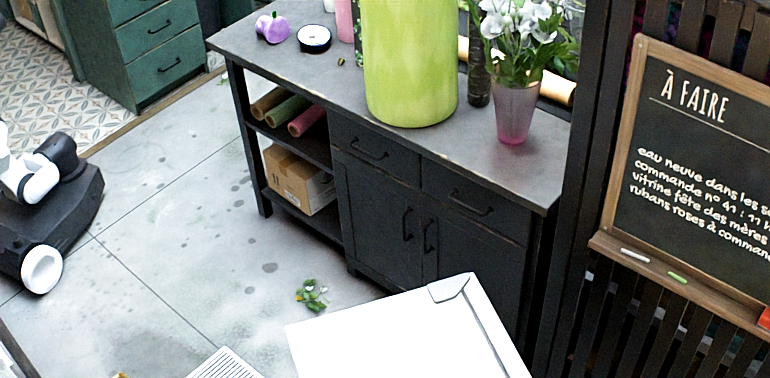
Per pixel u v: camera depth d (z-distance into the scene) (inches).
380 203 93.00
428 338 61.70
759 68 46.33
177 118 143.57
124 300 109.44
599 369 78.10
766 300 55.71
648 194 59.02
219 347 102.42
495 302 87.90
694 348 65.85
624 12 51.81
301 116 103.46
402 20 71.87
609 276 68.91
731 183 52.44
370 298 107.95
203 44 149.23
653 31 50.97
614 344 73.96
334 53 93.44
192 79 153.67
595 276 70.32
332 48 94.37
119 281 112.39
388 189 89.98
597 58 55.83
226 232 119.43
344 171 94.11
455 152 77.82
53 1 141.71
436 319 63.14
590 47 55.70
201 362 100.56
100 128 142.94
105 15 129.26
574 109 60.46
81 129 143.19
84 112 147.61
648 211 60.07
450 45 76.50
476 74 80.48
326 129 104.84
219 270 113.35
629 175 59.42
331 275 111.61
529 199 72.07
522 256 79.01
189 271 113.44
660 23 50.16
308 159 100.94
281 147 113.02
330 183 111.83
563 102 81.51
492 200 77.37
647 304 67.27
